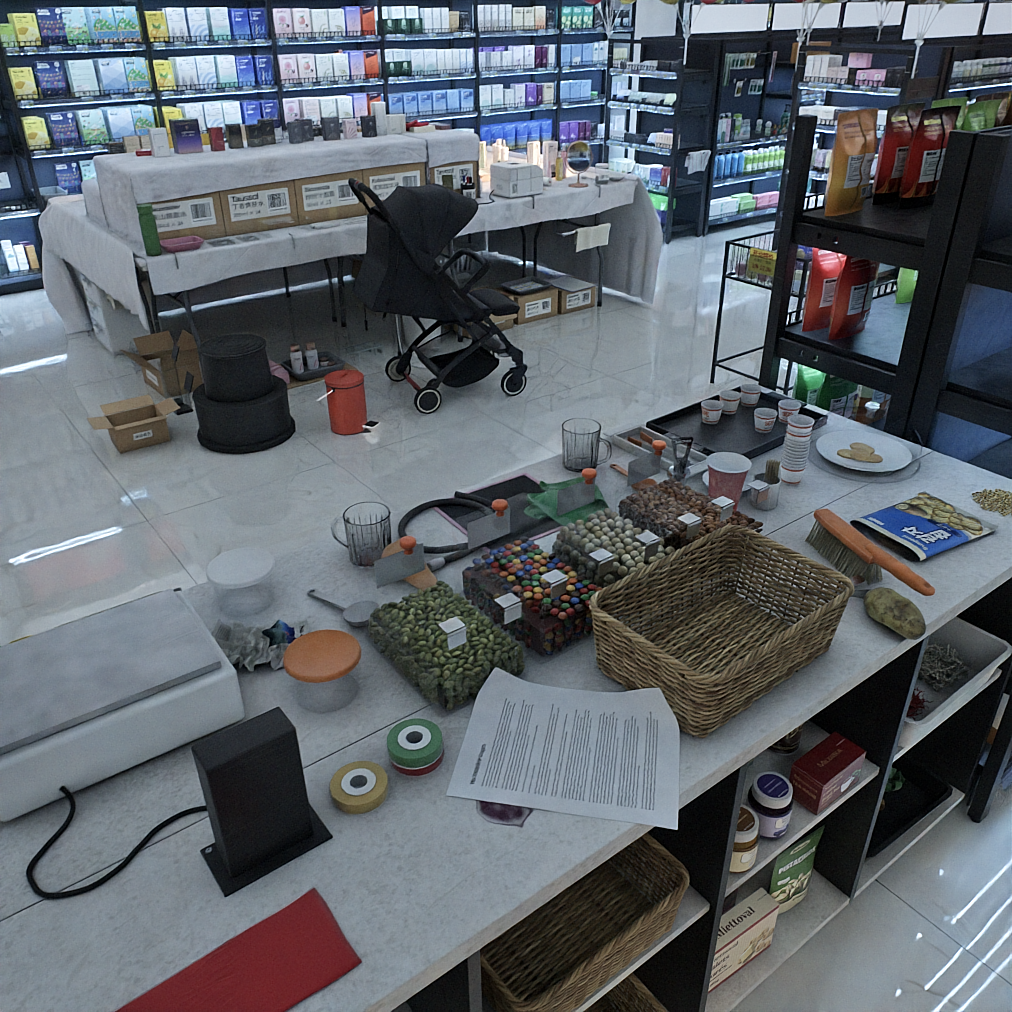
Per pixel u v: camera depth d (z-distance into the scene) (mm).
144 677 1107
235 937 913
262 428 3856
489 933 931
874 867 1889
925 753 2116
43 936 918
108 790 1087
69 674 1114
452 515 1654
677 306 5647
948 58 5322
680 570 1341
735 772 1257
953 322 1777
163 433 3951
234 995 859
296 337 5195
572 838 1019
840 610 1252
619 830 1028
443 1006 1135
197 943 909
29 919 935
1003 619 1849
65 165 6184
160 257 3858
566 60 7958
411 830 1031
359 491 3558
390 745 1100
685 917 1387
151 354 4575
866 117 1959
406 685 1249
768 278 4082
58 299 5194
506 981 1293
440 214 3866
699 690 1095
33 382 4616
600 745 1144
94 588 2986
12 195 6102
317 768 1115
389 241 3832
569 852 1002
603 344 5041
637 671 1189
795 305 5643
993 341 1980
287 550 3181
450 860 994
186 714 1119
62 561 3132
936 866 2003
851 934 1860
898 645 1320
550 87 7967
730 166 7212
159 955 898
